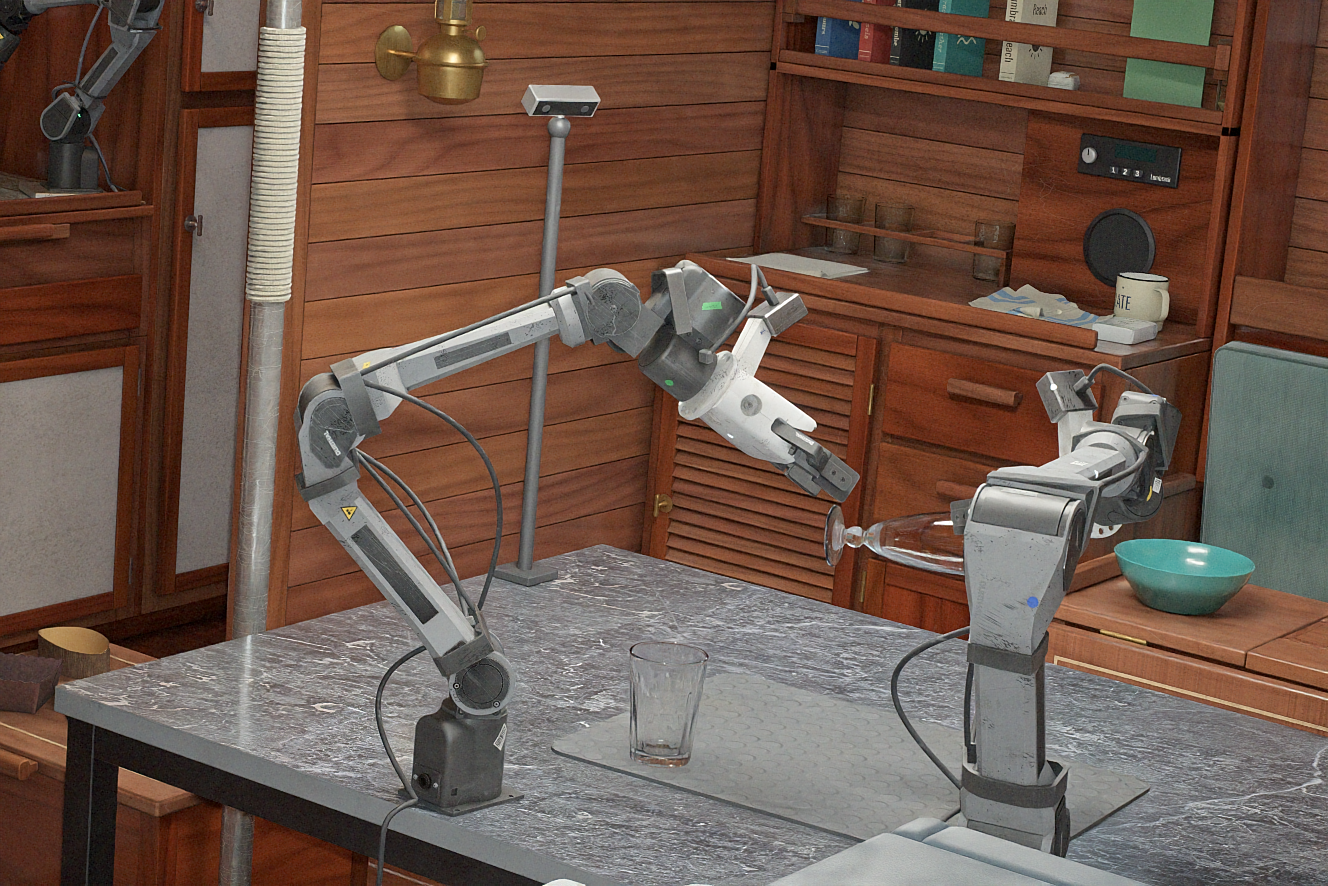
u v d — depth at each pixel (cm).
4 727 356.1
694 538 501.5
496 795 271.2
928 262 528.7
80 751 294.5
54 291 514.6
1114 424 253.9
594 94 339.1
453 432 461.5
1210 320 472.5
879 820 274.3
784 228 526.0
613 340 262.9
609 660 319.5
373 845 272.3
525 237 467.0
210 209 543.4
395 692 301.7
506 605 337.7
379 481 269.3
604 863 258.1
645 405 504.0
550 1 460.4
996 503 224.7
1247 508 470.6
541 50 460.9
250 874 338.3
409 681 305.8
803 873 108.9
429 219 446.4
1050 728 308.9
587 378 488.4
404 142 438.0
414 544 458.9
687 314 263.3
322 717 291.6
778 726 300.1
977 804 235.2
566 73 467.4
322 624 323.7
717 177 508.5
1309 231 484.3
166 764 287.4
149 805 336.0
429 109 441.3
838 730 300.5
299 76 317.7
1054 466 233.7
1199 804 288.4
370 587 452.0
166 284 539.9
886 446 475.9
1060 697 320.4
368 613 329.6
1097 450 244.1
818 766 288.5
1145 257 487.6
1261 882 267.9
